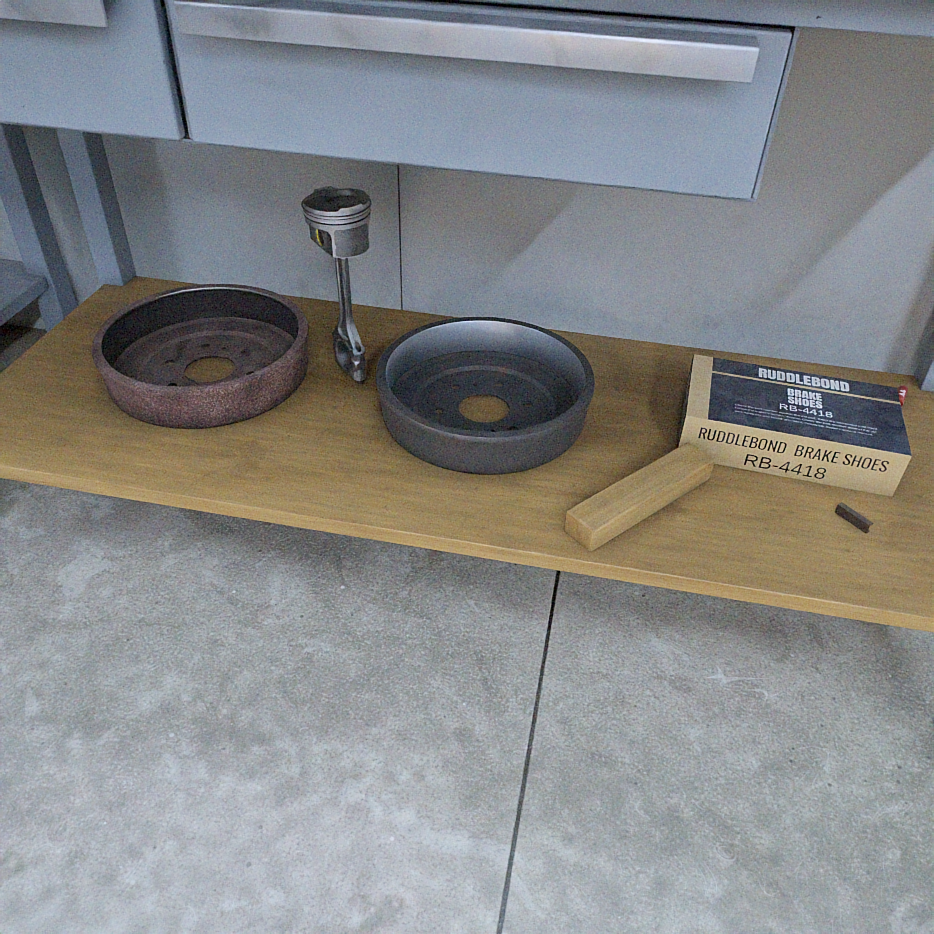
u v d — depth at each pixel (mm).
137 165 1496
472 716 1094
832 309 1412
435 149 700
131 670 1132
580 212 1391
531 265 1469
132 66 706
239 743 1053
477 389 1311
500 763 1044
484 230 1445
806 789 1030
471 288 1521
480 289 1519
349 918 897
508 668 1155
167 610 1215
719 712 1111
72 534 1327
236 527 1351
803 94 1215
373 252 1514
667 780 1033
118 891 911
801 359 1482
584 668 1159
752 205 1329
